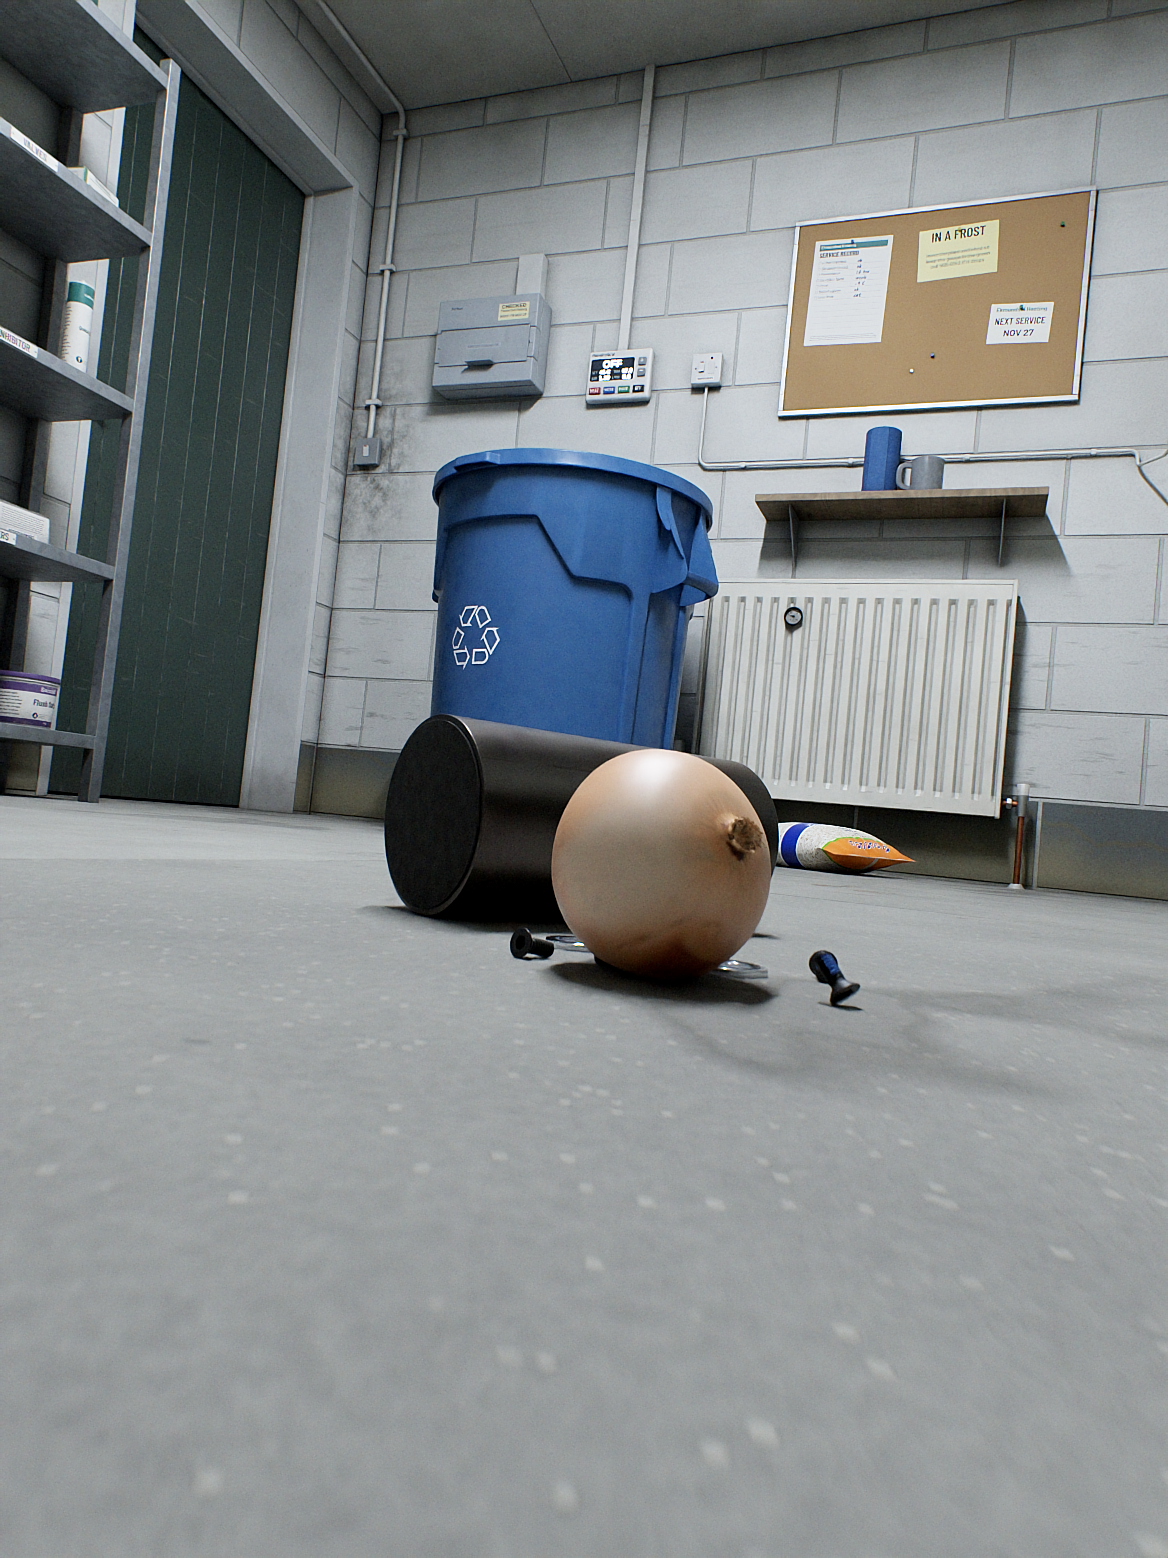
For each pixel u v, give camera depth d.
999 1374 0.108
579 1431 0.090
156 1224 0.124
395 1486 0.081
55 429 2.405
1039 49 2.800
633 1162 0.164
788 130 3.022
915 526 2.811
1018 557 2.715
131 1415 0.087
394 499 3.388
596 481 2.269
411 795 0.530
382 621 3.369
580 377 3.191
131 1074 0.187
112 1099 0.171
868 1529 0.082
